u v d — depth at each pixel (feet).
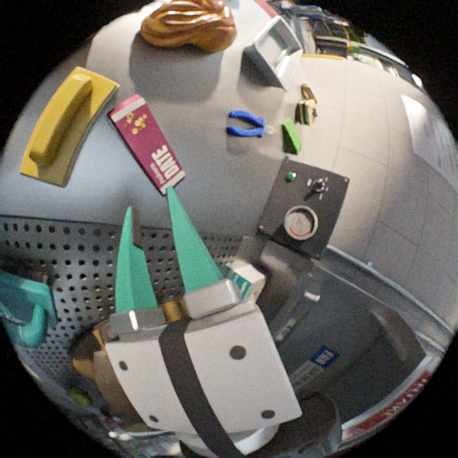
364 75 0.688
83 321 0.428
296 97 0.930
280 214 1.200
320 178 1.004
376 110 0.836
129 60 0.169
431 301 0.442
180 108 0.441
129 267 0.249
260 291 1.596
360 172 1.167
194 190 0.697
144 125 0.354
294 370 1.310
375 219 1.090
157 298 0.794
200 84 0.424
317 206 1.024
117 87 0.207
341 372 0.957
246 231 1.235
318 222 1.019
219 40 0.235
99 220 0.413
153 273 0.709
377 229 1.075
